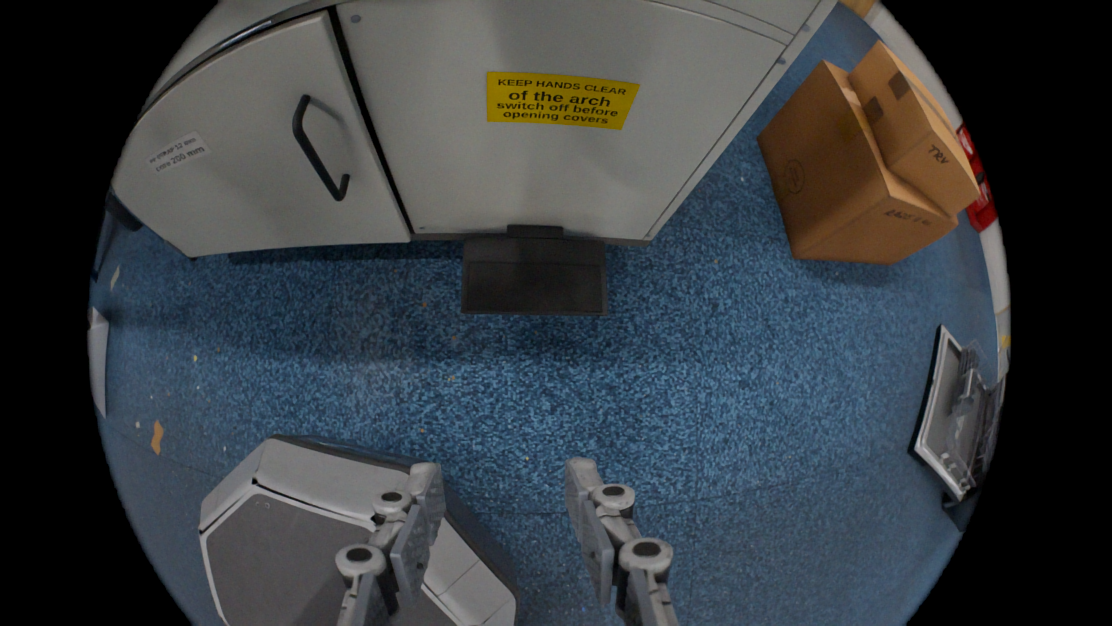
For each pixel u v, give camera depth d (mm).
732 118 348
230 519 350
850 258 795
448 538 435
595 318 723
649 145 407
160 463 545
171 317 620
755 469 698
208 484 567
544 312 574
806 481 704
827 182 645
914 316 836
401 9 220
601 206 546
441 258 715
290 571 350
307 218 497
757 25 223
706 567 650
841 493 707
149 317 608
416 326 686
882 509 709
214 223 456
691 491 678
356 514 382
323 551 364
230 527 348
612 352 714
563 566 630
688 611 628
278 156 349
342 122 321
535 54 284
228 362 627
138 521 464
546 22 249
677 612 626
